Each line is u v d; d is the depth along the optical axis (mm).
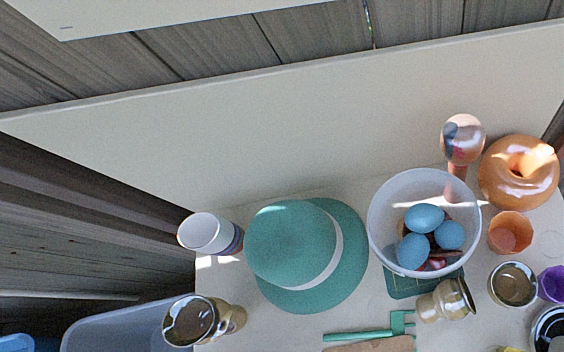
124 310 775
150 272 924
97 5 264
